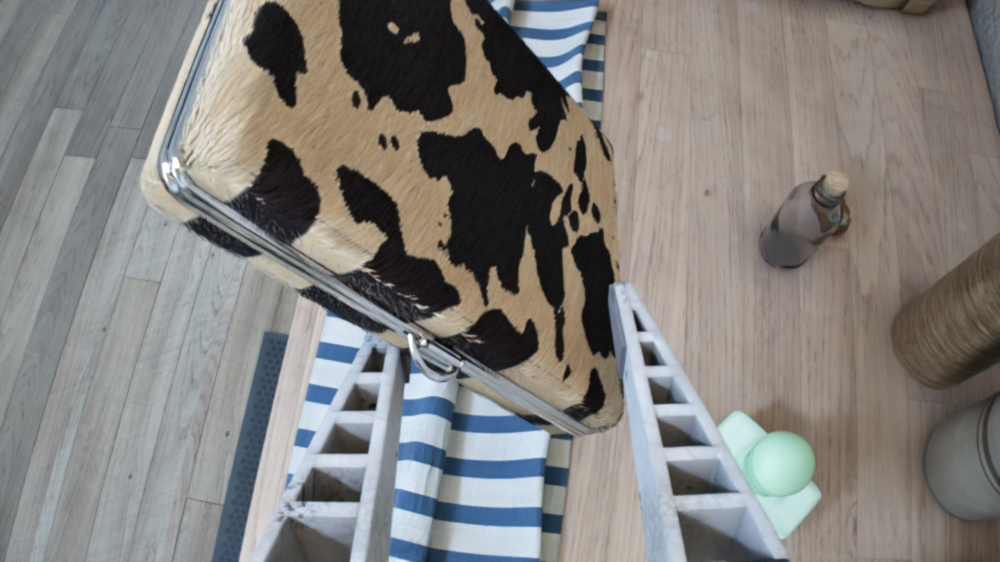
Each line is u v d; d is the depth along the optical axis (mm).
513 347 151
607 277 195
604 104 595
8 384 1375
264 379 1393
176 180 104
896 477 478
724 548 129
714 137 585
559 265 172
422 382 489
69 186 1558
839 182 454
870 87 612
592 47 615
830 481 478
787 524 397
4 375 1382
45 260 1486
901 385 505
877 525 465
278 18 116
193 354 1413
